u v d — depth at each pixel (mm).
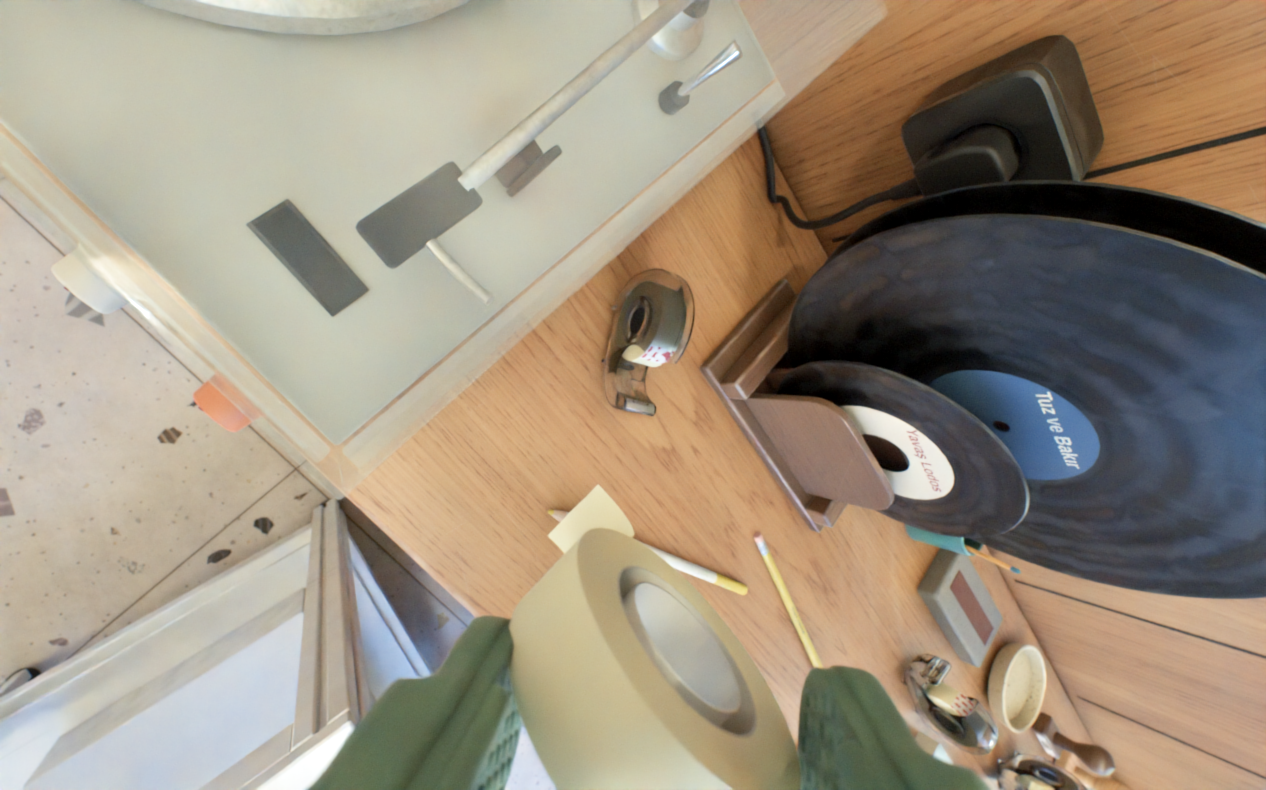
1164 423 262
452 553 335
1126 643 585
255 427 936
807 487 461
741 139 452
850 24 361
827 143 430
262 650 730
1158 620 531
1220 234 224
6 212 790
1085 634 623
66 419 820
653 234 409
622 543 115
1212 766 626
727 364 428
